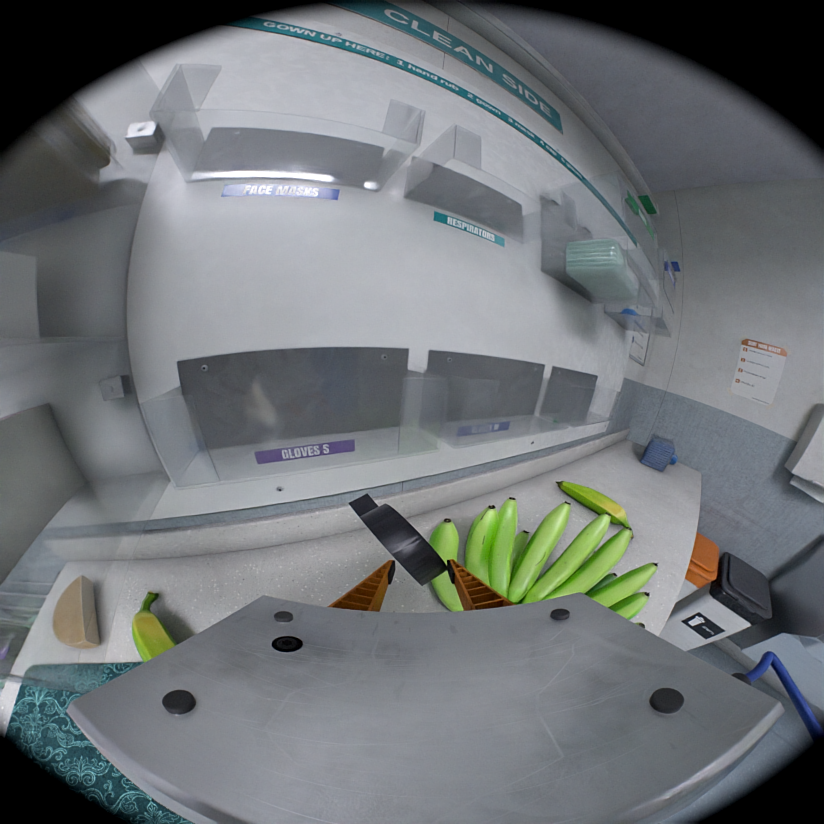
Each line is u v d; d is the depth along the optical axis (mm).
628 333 512
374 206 145
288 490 282
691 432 648
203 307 140
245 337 178
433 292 236
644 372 771
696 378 577
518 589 211
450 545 246
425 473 378
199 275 120
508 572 232
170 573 199
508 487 523
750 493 377
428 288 230
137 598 134
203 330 153
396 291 218
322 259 166
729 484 477
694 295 428
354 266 184
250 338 181
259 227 117
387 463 334
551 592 196
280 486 274
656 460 625
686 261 365
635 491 499
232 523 265
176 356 150
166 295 113
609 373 540
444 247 205
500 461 482
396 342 252
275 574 259
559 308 333
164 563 211
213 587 207
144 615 103
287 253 148
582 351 424
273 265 150
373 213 151
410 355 268
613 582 154
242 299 156
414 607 238
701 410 588
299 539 325
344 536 354
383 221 161
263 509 289
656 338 691
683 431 685
